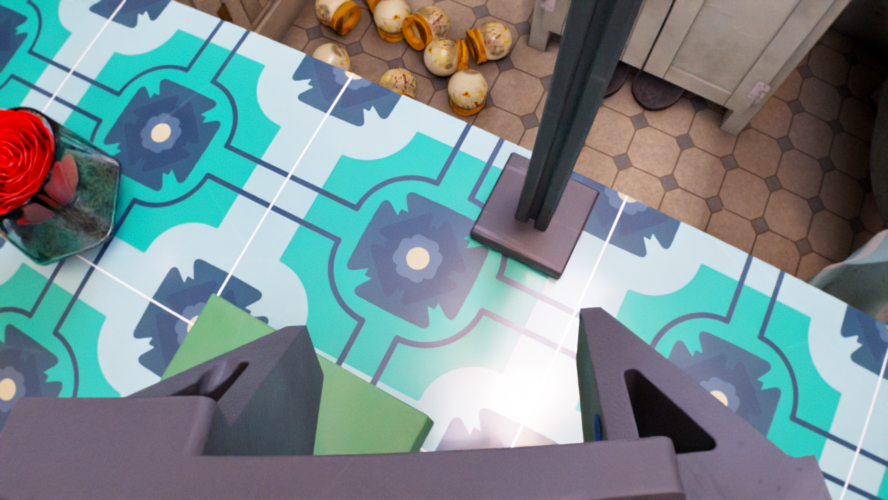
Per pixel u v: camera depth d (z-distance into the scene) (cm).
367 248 39.3
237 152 41.3
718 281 38.3
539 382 36.9
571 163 28.9
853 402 36.0
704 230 122.6
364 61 134.4
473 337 37.7
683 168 126.3
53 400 8.1
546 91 131.6
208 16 44.5
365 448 27.8
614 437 9.8
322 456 7.2
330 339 37.8
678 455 9.4
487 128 129.4
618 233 39.3
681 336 37.4
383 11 128.4
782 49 97.7
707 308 37.9
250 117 42.0
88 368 37.4
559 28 121.5
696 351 37.2
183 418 7.8
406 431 28.0
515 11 137.4
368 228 39.7
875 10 124.3
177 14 44.7
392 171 40.7
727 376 36.7
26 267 39.4
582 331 12.0
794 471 8.9
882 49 132.5
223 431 8.2
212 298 29.8
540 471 6.8
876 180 96.8
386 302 38.4
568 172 29.9
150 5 45.0
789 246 121.3
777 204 123.9
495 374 37.0
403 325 37.9
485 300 38.3
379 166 40.8
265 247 39.4
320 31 136.8
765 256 120.8
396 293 38.5
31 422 7.8
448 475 6.9
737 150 127.3
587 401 11.8
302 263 39.1
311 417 12.4
